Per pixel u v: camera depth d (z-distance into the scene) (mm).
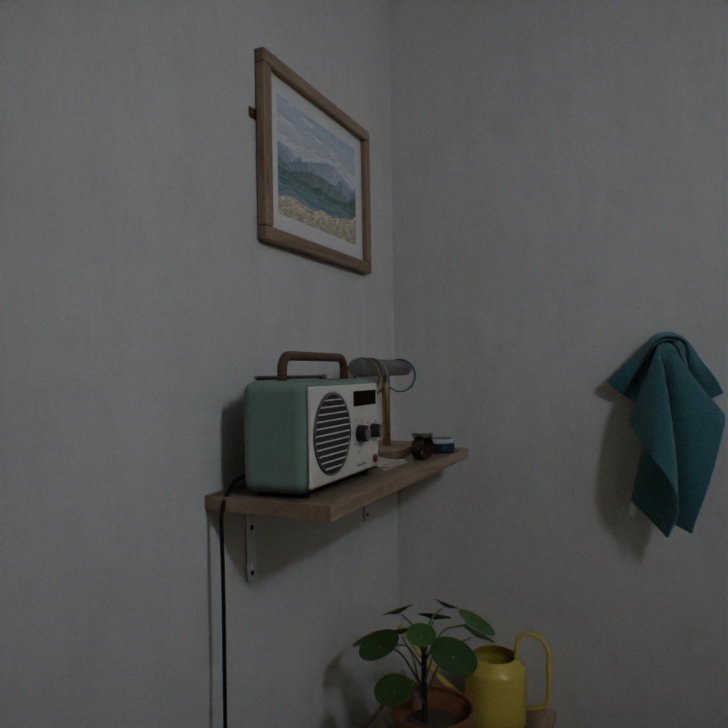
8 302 582
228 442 875
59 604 624
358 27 1296
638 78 1223
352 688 1205
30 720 593
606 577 1241
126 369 710
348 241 1216
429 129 1405
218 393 857
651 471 1141
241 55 923
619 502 1231
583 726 1257
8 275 583
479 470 1351
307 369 1077
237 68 913
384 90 1415
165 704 754
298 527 1039
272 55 966
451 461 1182
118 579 693
